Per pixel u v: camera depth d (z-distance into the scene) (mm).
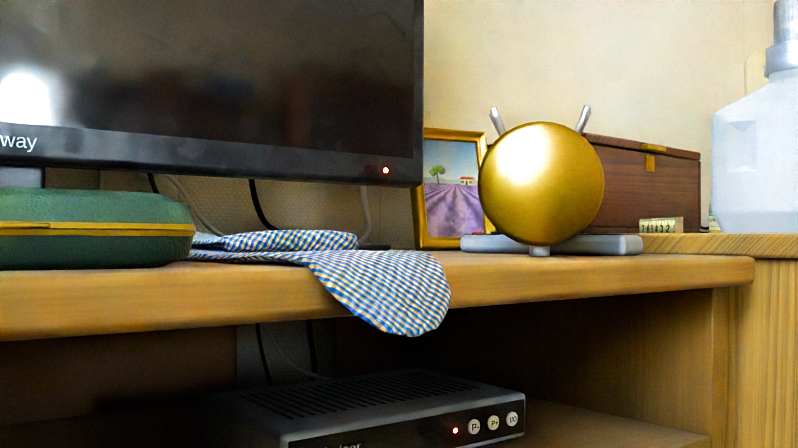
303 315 338
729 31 1528
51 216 293
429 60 996
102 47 498
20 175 485
